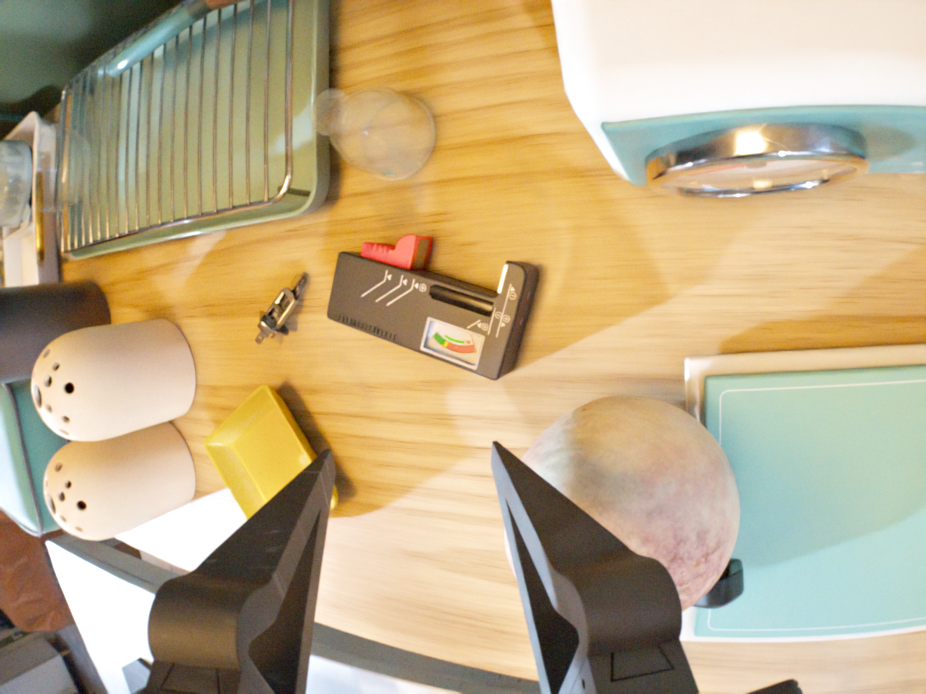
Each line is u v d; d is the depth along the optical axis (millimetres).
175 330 351
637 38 103
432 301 241
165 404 333
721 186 172
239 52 295
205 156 318
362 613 321
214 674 79
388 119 261
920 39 74
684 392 221
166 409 337
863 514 178
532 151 233
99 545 624
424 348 247
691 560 144
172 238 316
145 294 370
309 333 303
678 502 147
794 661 209
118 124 309
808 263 190
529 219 239
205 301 339
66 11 306
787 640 202
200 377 352
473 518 275
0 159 386
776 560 197
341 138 275
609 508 147
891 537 172
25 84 407
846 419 178
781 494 193
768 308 200
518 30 226
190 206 330
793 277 194
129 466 321
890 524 172
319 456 146
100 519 297
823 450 184
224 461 334
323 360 301
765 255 198
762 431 194
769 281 198
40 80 411
